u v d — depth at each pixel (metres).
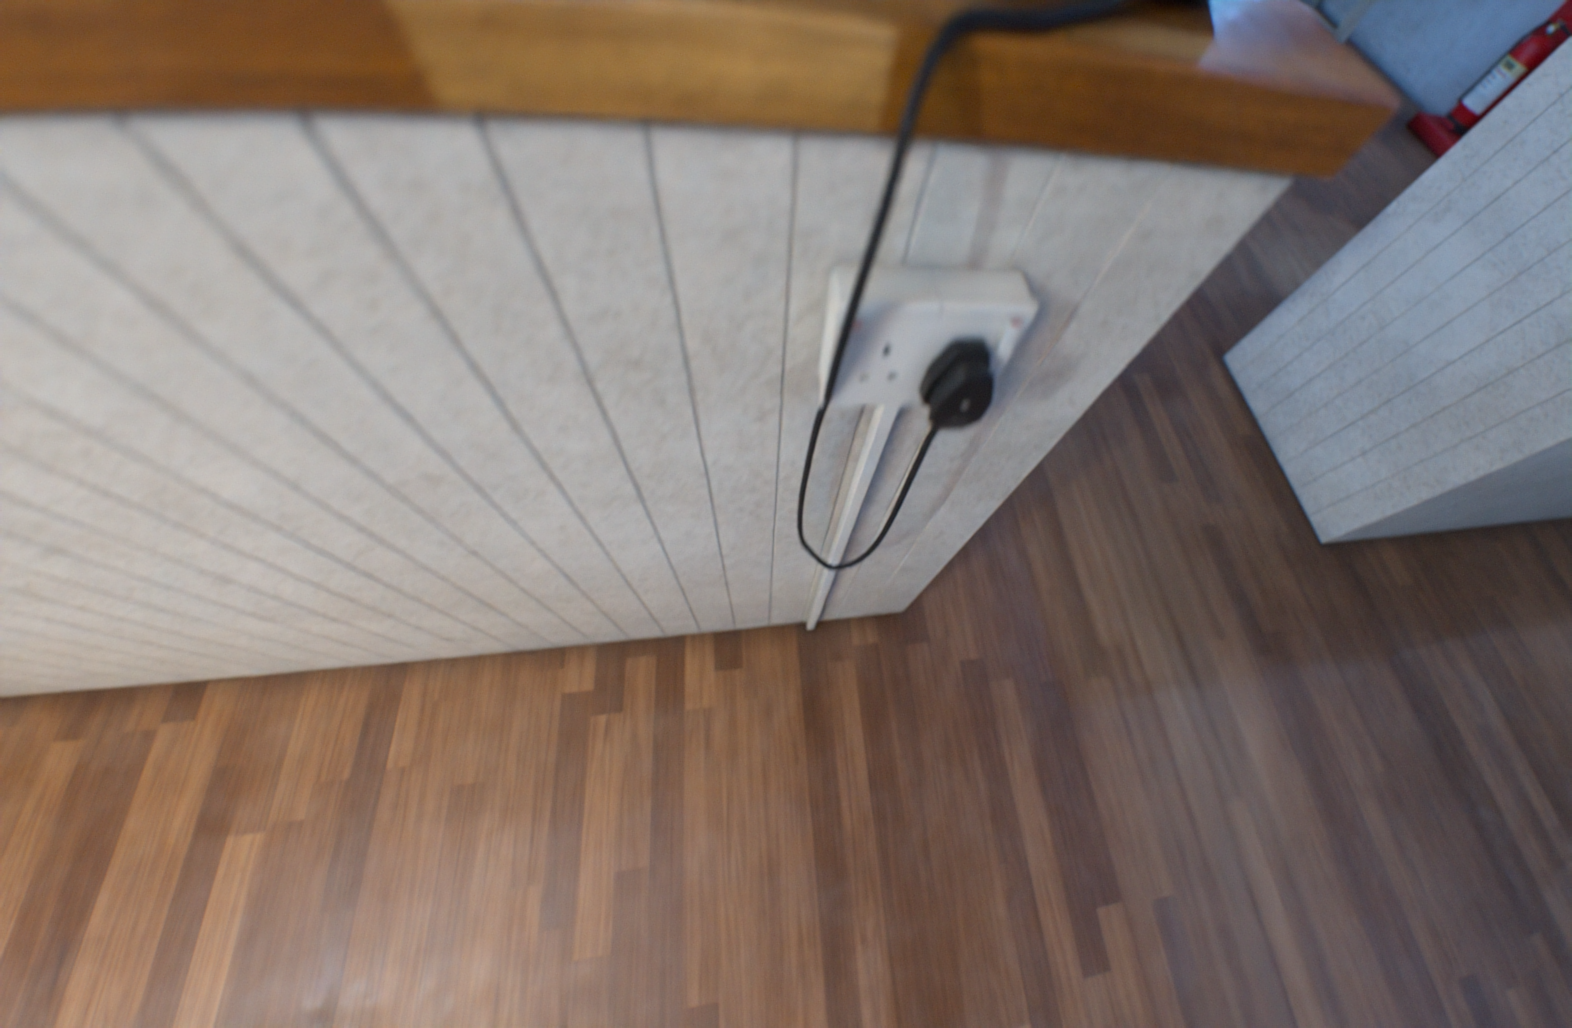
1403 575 1.274
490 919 0.758
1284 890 0.919
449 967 0.728
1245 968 0.858
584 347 0.313
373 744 0.832
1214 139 0.234
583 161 0.219
